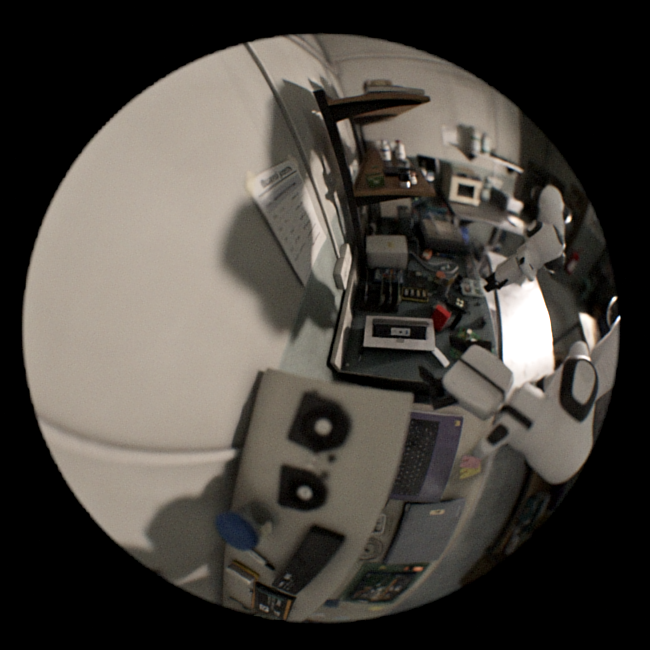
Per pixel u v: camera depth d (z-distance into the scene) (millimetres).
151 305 106
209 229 150
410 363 598
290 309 339
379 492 137
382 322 594
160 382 116
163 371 120
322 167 390
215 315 180
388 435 170
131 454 62
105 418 53
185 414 139
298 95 171
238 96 73
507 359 508
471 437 400
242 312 221
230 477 187
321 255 458
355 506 134
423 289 708
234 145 129
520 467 451
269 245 254
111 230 52
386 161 527
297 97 173
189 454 125
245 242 206
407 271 785
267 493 164
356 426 186
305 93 187
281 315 312
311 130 284
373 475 151
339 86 397
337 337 612
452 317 618
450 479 351
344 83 360
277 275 286
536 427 70
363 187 451
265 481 174
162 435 107
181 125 51
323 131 349
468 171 661
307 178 324
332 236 504
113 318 72
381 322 595
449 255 744
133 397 86
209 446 163
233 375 212
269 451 196
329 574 66
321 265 465
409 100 122
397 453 156
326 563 76
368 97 144
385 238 775
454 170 700
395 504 371
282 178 239
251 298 235
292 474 170
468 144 510
